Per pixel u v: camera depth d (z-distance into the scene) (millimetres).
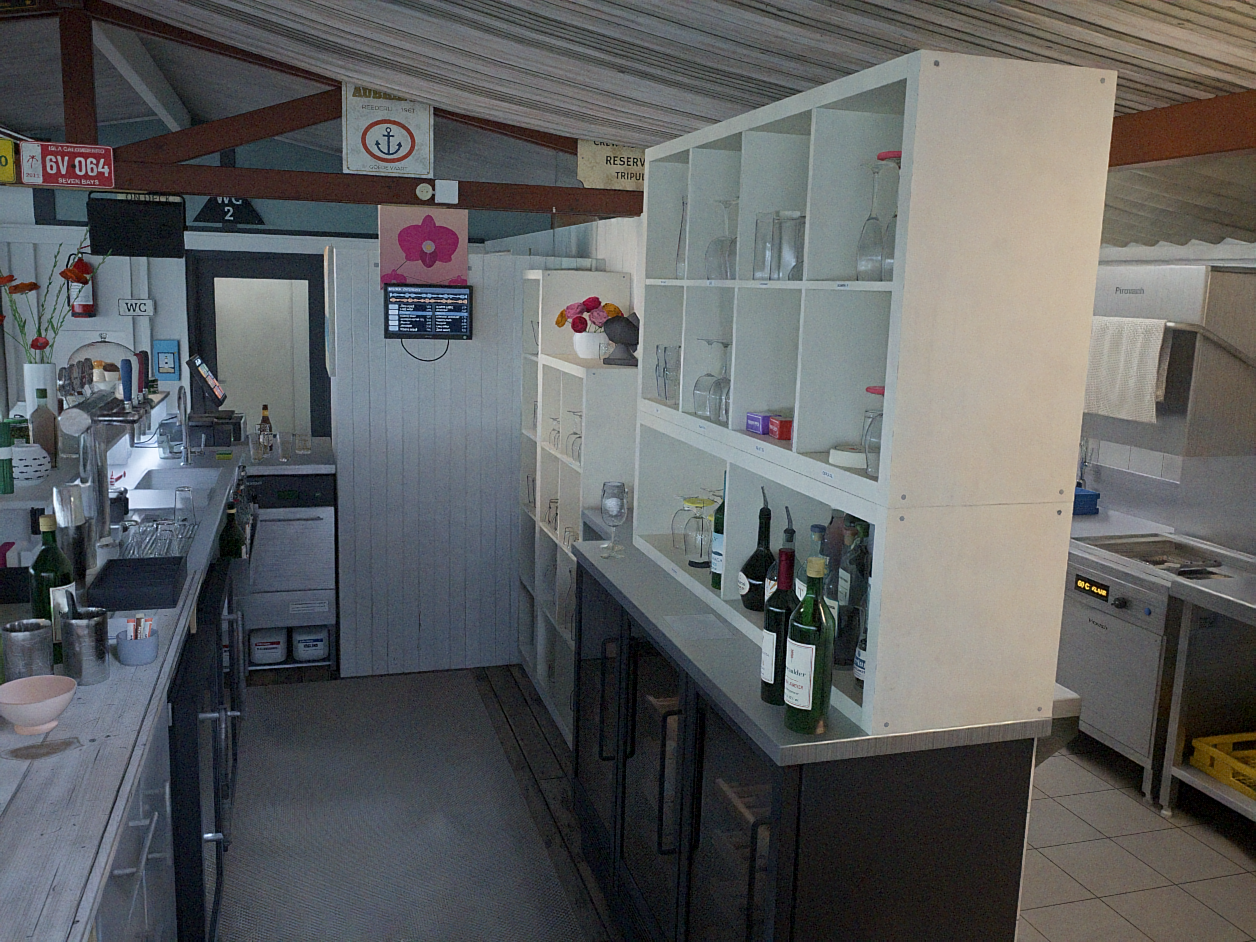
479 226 8175
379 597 4909
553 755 4181
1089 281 1896
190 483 4591
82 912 1397
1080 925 3154
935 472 1869
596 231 5103
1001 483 1914
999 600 1956
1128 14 1892
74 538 2750
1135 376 3689
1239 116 2229
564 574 4300
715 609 2641
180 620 2579
